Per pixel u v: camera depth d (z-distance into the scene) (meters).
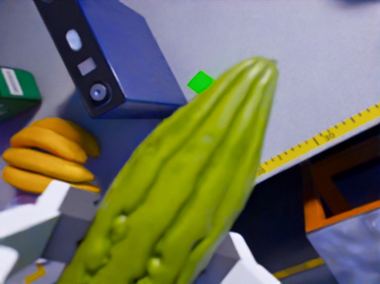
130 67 0.302
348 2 0.333
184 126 0.060
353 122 0.345
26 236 0.062
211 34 0.395
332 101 0.351
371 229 0.407
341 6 0.336
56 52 0.495
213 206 0.059
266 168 0.389
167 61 0.423
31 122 0.535
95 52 0.270
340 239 0.423
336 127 0.352
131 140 0.461
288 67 0.364
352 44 0.336
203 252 0.066
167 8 0.413
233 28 0.383
